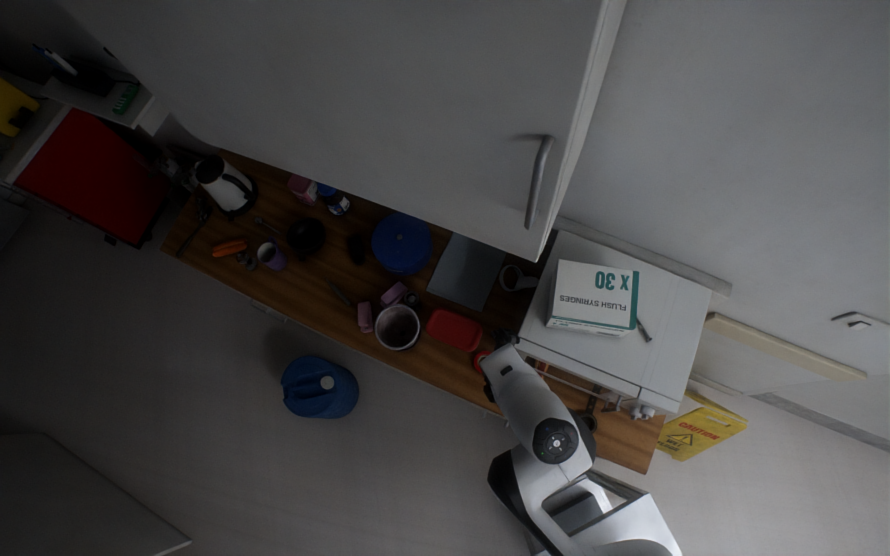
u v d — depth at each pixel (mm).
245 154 979
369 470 2179
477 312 1451
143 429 2345
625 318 1002
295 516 2136
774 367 1563
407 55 454
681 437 1817
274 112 714
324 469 2199
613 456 1275
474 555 2010
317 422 2275
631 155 900
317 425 2271
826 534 1870
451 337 1369
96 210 2209
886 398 1408
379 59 479
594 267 1045
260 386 2361
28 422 2425
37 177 1872
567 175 684
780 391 1816
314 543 2088
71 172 2007
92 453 2328
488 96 465
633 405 1192
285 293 1535
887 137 588
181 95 804
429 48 431
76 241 2800
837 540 1859
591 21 322
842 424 1845
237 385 2375
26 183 1840
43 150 1855
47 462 2130
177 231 1664
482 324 1437
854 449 1965
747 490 1964
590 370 1102
